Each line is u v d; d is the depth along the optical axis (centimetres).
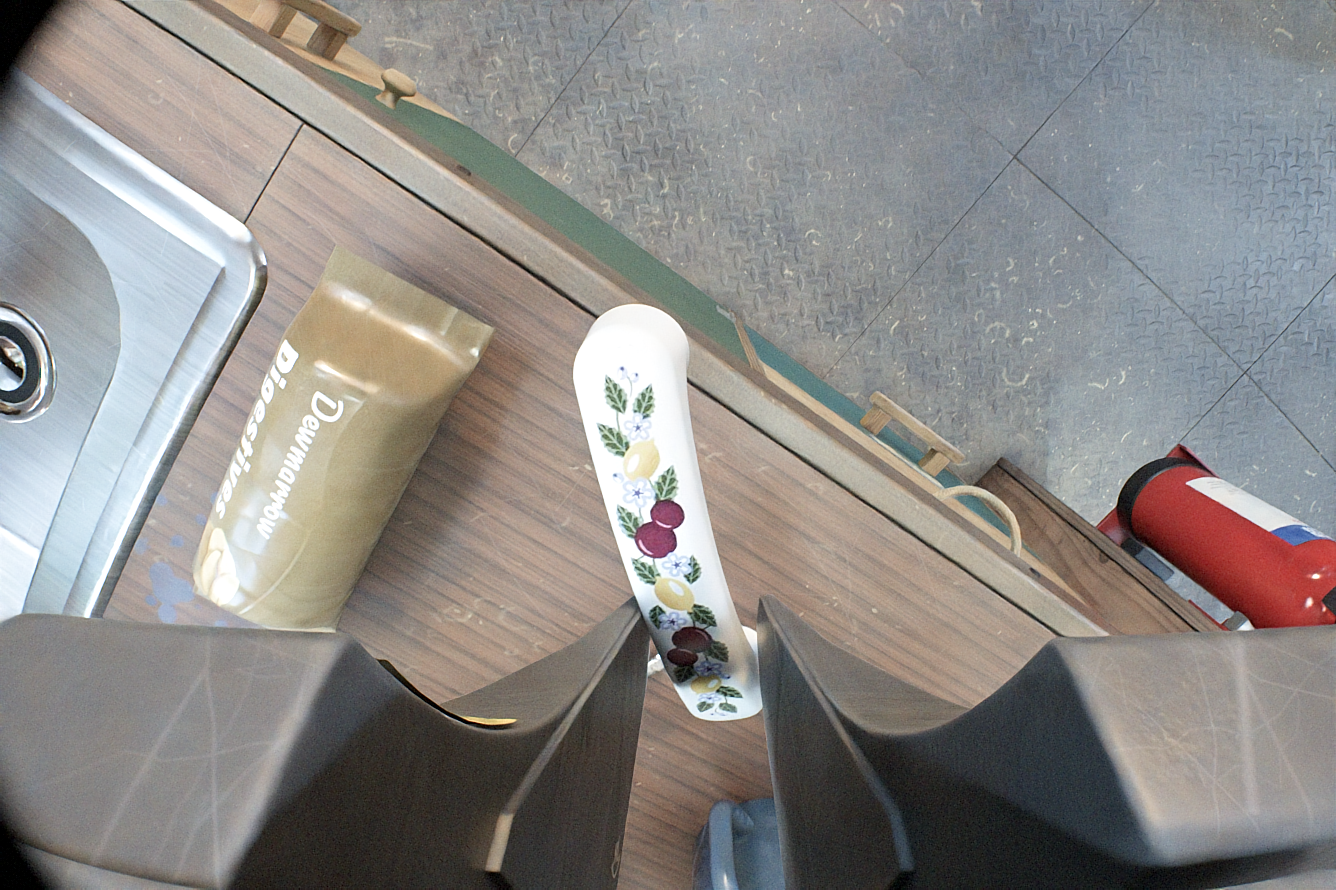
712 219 109.4
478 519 28.2
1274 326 118.2
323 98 22.6
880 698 7.6
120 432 26.1
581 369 11.1
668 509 11.2
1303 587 64.8
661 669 30.3
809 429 27.4
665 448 11.0
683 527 11.3
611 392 11.0
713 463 27.7
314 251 24.4
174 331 24.8
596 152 105.4
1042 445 124.4
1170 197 110.2
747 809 32.9
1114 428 123.8
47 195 22.8
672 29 99.8
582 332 25.8
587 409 11.1
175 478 27.1
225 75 22.1
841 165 107.3
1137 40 101.6
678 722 32.0
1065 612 30.7
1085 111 105.3
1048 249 112.7
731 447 27.5
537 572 29.1
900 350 117.6
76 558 27.9
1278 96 104.6
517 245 24.6
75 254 39.4
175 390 25.5
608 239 80.6
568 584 29.3
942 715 6.8
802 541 29.0
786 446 27.7
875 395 85.1
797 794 9.4
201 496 27.4
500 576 29.1
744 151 106.1
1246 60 102.6
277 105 22.6
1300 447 126.6
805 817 8.8
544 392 26.5
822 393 89.5
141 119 22.4
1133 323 117.3
